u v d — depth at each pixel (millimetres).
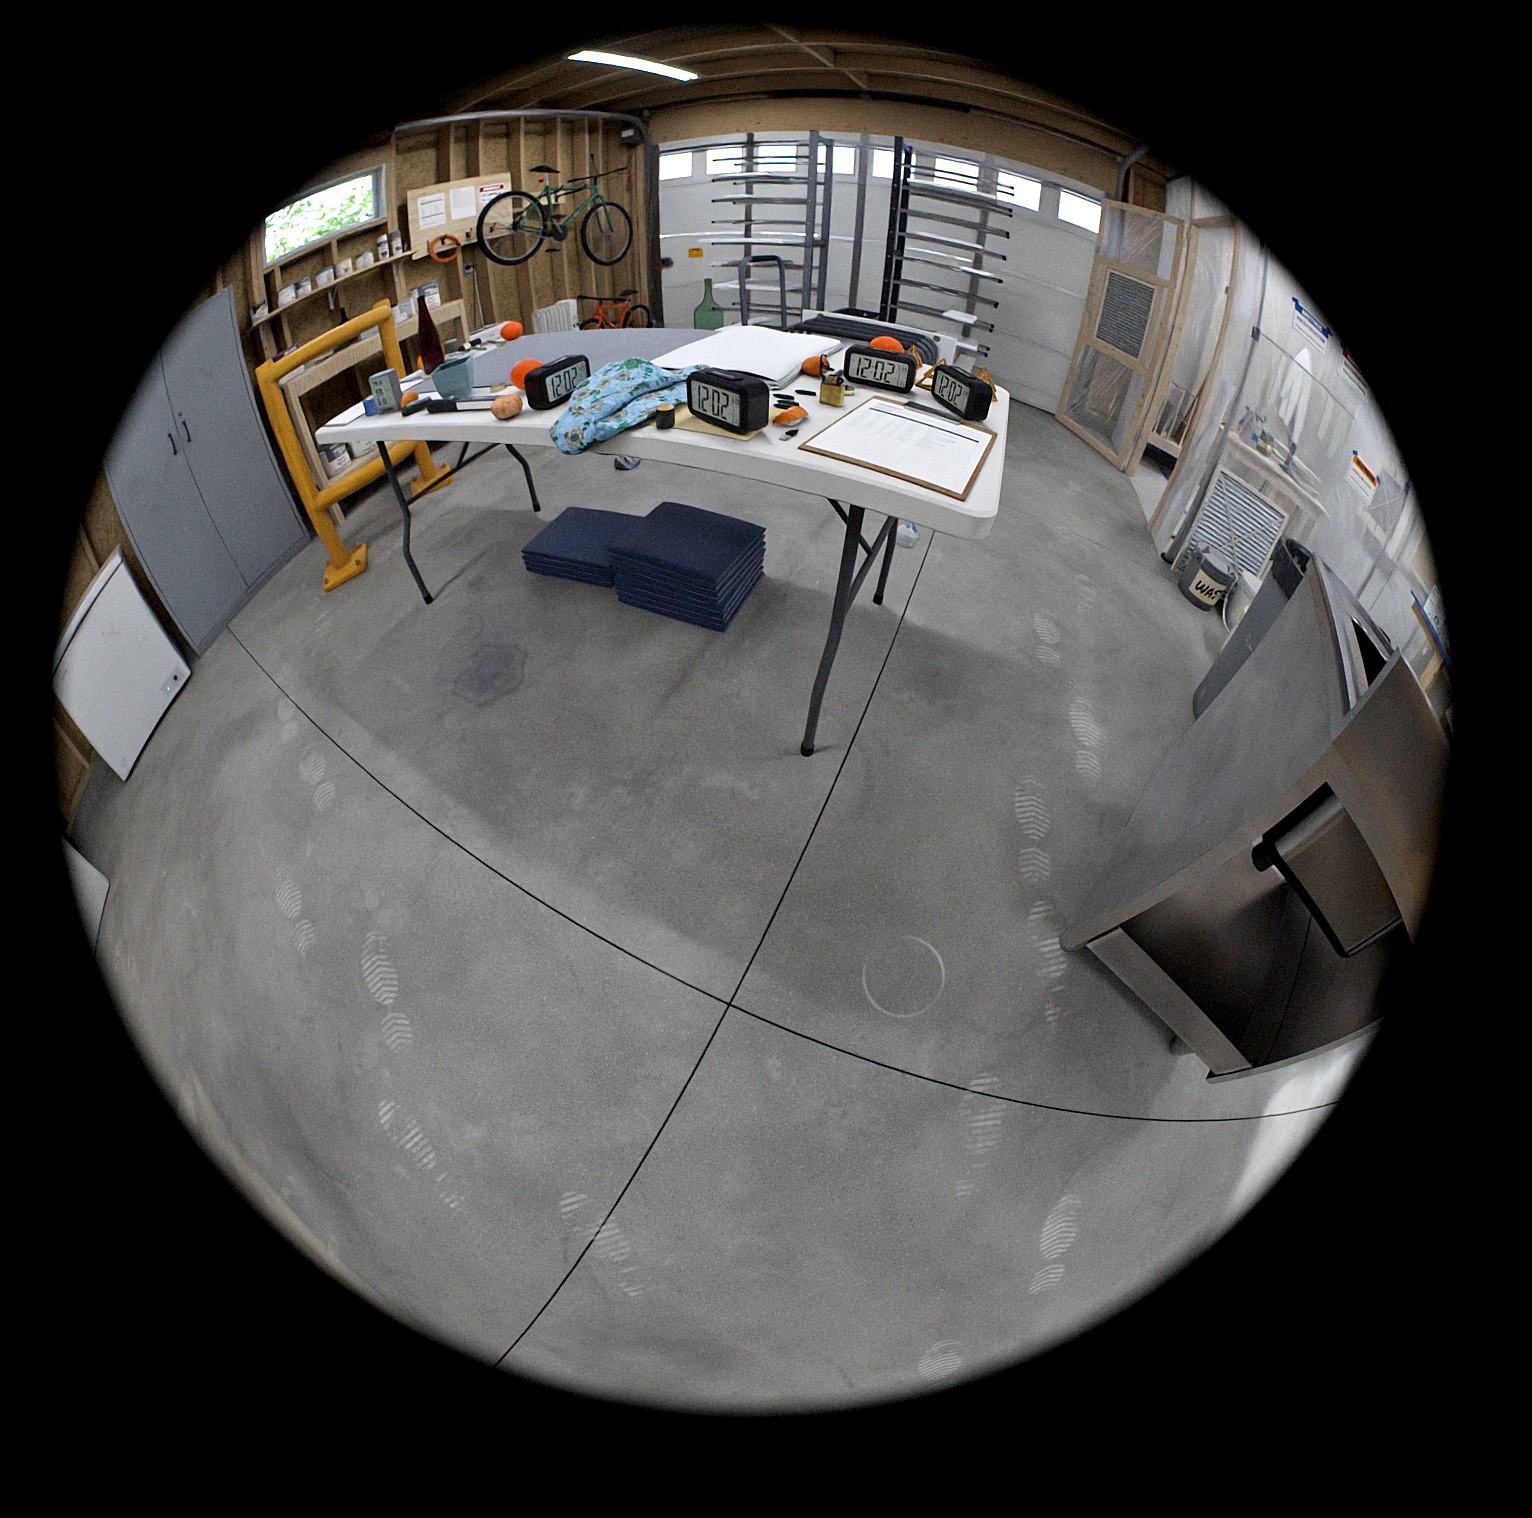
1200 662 1481
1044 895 1001
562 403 775
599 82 1215
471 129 1164
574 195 2469
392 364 1533
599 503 1903
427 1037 780
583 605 1529
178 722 1216
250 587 1640
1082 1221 508
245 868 928
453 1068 750
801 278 3062
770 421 689
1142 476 2563
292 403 1361
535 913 972
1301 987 468
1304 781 316
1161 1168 535
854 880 1038
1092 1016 821
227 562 1447
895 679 1368
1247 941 694
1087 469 2444
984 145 1515
